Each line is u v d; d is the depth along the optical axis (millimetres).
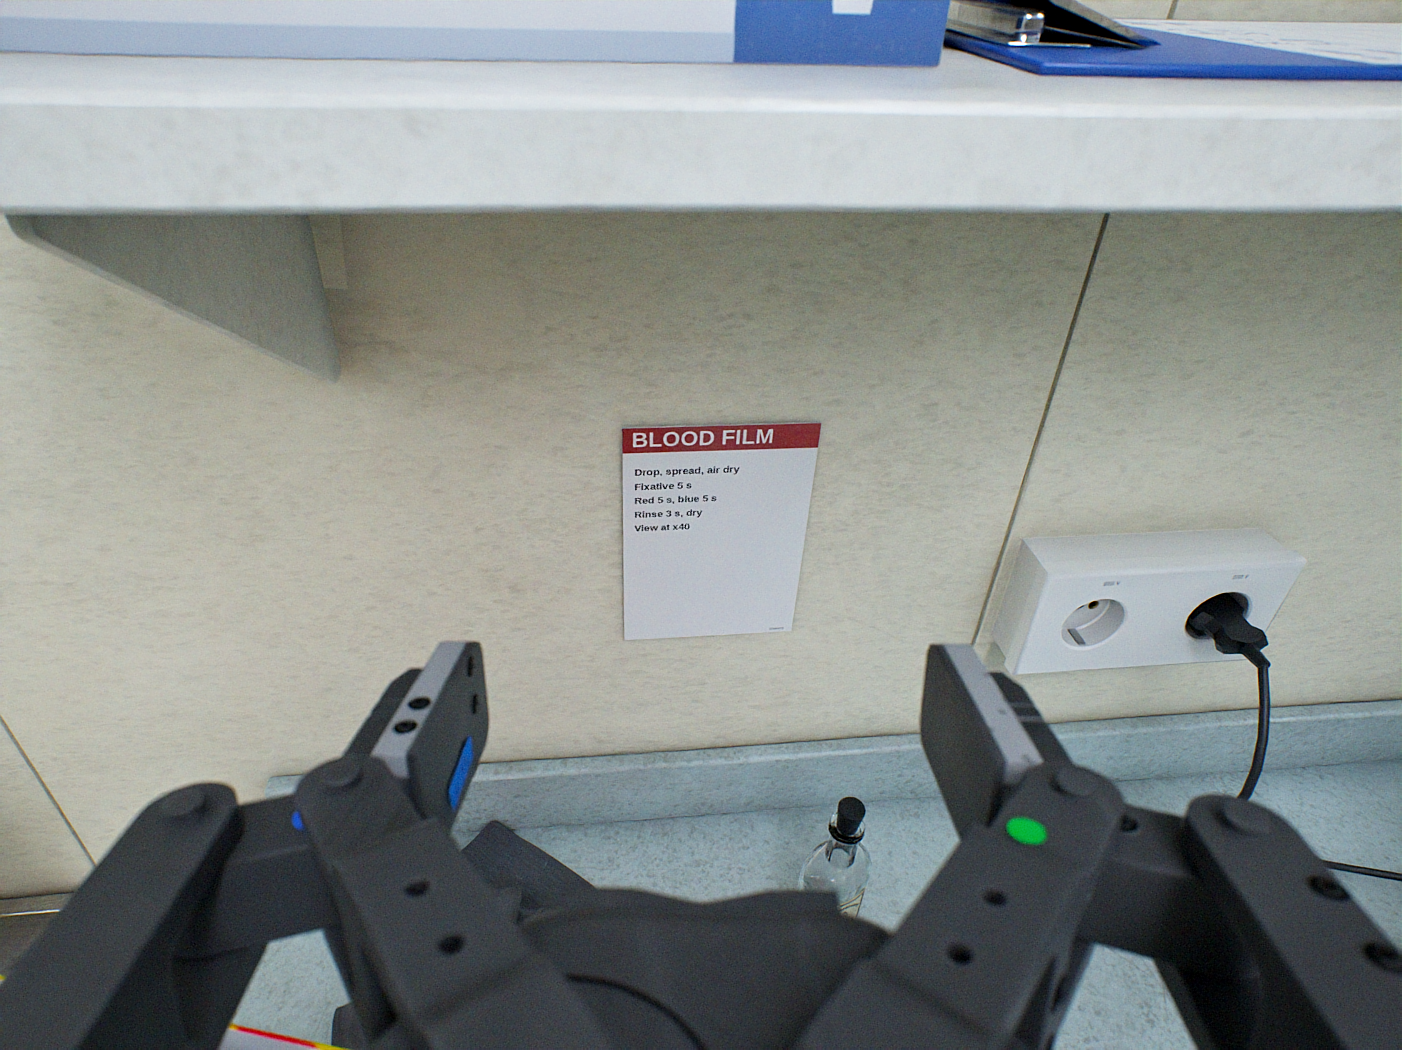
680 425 432
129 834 103
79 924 90
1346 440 487
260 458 419
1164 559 487
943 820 604
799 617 521
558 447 434
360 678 511
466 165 148
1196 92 172
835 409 439
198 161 143
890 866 573
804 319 408
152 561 447
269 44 175
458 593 482
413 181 148
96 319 371
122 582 453
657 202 155
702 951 87
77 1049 77
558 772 559
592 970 84
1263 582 494
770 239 383
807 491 463
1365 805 624
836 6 184
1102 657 517
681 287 392
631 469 443
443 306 385
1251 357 447
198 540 443
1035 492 485
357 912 86
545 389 414
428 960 79
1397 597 571
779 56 188
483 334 395
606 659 524
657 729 567
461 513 451
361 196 149
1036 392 446
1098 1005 500
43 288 361
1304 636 585
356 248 366
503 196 151
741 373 421
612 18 180
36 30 169
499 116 144
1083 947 108
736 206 157
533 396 416
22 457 405
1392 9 355
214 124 140
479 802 566
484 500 448
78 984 83
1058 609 488
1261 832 99
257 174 145
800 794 599
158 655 484
